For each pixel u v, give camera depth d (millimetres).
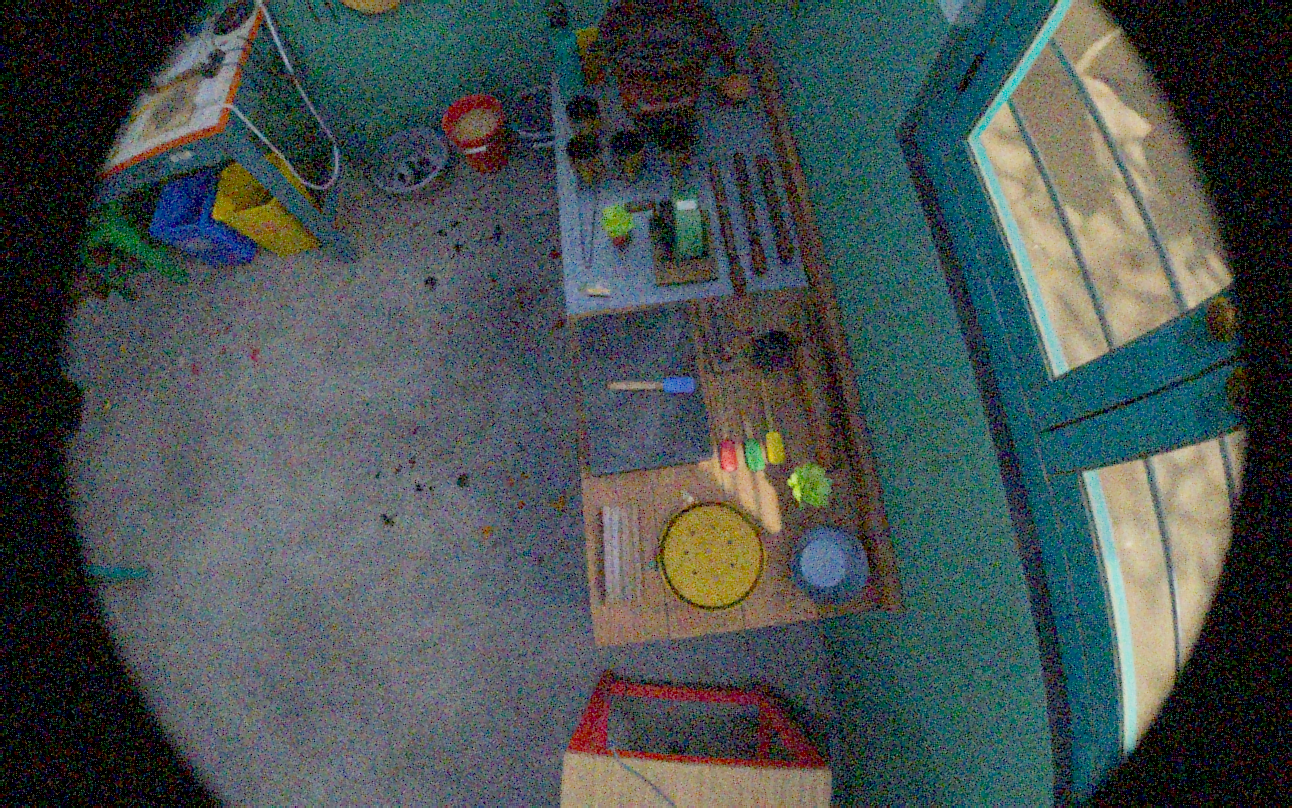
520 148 2001
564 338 1774
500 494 1633
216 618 1532
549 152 1857
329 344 1790
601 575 1039
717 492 1079
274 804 1367
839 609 1010
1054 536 577
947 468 760
